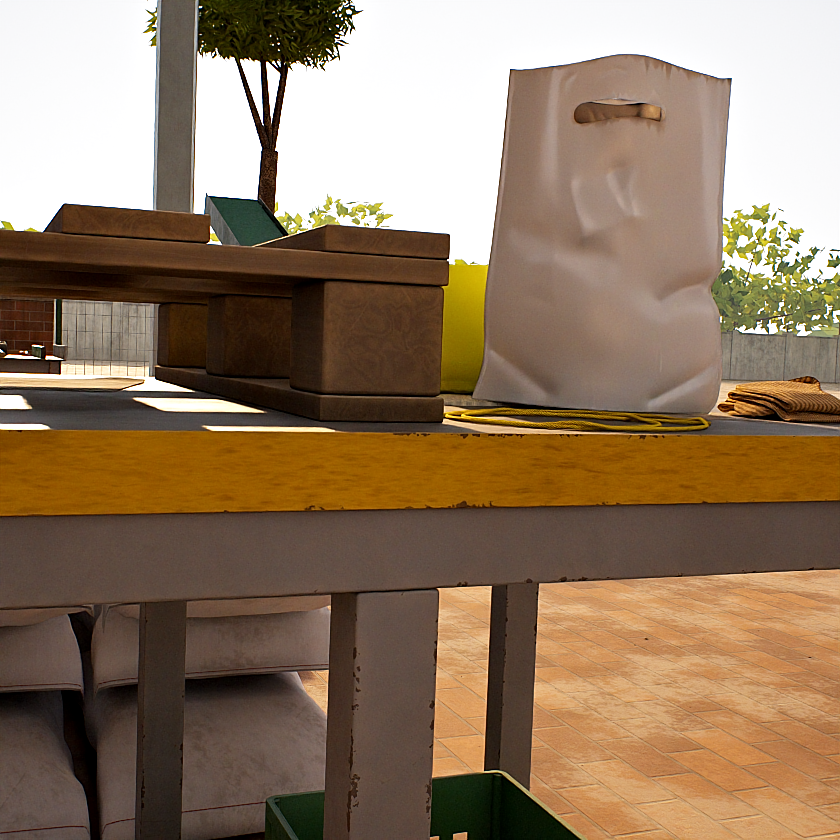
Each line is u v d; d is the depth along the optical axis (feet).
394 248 2.768
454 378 4.339
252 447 2.325
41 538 2.196
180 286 3.715
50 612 6.323
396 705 2.502
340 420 2.750
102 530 2.238
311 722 7.221
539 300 3.710
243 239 34.273
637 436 2.666
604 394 3.681
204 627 7.205
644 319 3.648
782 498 2.838
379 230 2.750
